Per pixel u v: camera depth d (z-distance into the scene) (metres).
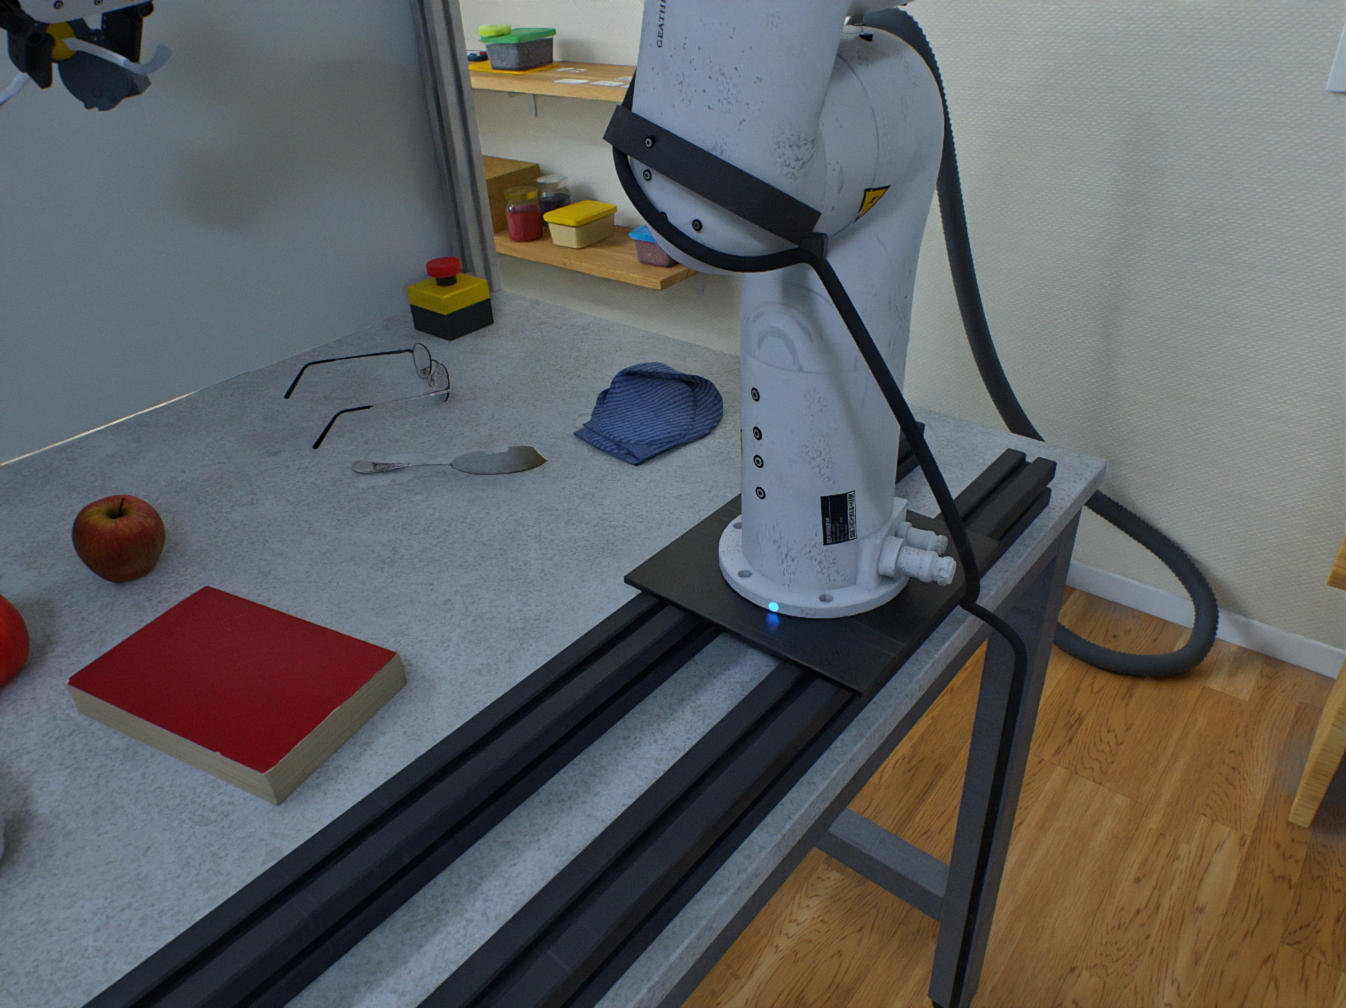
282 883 0.441
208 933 0.421
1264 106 1.399
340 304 1.113
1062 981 1.253
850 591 0.580
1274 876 1.369
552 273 2.541
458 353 1.069
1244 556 1.712
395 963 0.448
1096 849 1.422
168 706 0.566
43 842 0.518
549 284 2.568
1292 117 1.384
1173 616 1.838
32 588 0.721
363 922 0.454
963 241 1.569
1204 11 1.394
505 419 0.924
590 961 0.408
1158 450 1.725
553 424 0.910
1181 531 1.765
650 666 0.590
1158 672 1.703
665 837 0.453
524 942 0.410
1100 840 1.435
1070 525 0.818
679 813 0.473
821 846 1.229
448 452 0.872
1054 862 1.406
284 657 0.599
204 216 0.964
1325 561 1.628
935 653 0.612
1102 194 1.593
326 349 1.097
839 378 0.506
